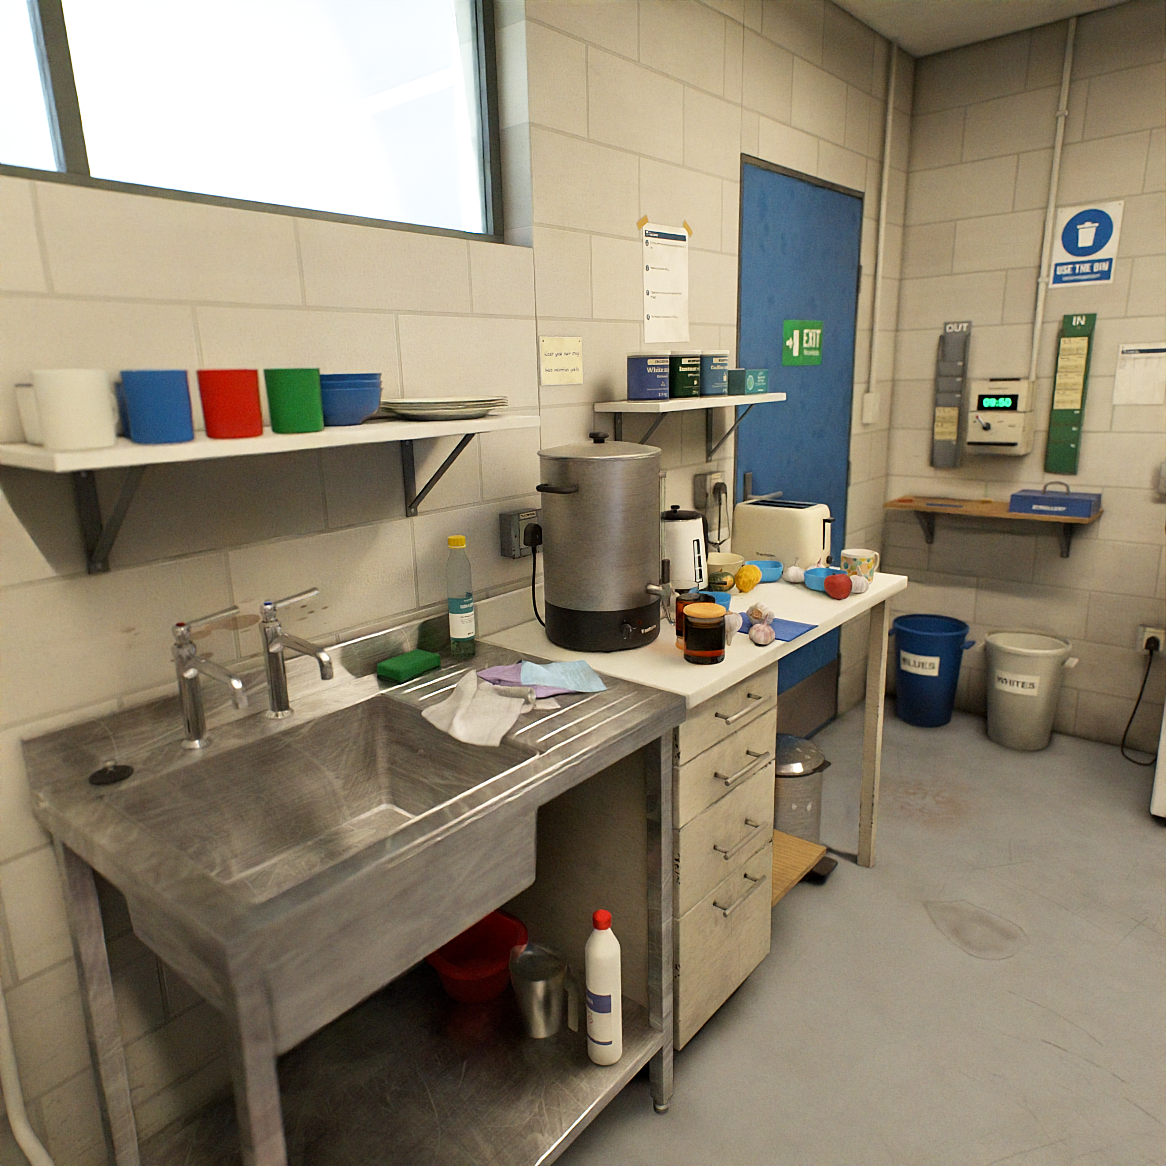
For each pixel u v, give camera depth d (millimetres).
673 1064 1879
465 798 1204
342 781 1561
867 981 2114
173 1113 1534
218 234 1382
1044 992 2070
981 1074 1840
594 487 1709
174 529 1390
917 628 3687
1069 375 3160
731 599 2188
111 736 1344
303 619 1594
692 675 1657
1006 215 3235
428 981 1861
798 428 3021
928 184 3387
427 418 1545
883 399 3566
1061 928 2296
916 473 3630
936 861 2606
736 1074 1849
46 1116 1370
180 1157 1471
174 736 1421
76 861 1289
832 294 3079
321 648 1388
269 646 1471
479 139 1897
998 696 3324
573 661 1750
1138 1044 1916
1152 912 2357
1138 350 3050
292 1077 1624
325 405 1408
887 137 3190
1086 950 2212
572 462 1710
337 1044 1698
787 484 3015
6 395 1193
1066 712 3438
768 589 2275
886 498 3733
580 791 1818
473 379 1833
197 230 1357
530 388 1969
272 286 1462
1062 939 2254
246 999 963
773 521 2394
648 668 1702
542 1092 1572
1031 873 2539
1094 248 3077
